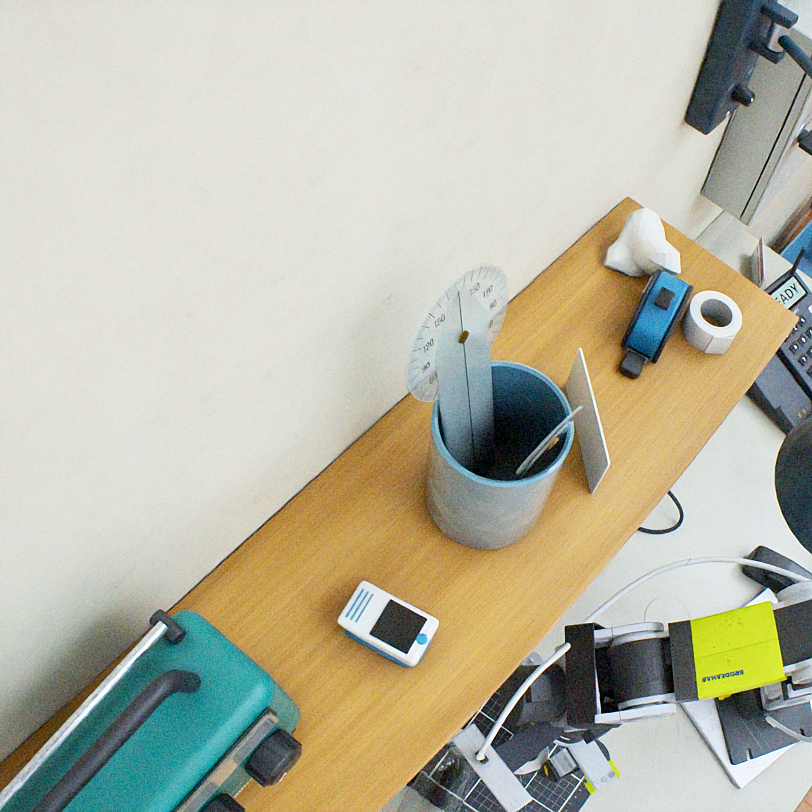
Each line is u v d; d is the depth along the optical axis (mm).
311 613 531
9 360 275
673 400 613
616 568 989
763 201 899
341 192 374
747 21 575
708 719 882
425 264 495
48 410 311
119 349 323
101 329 306
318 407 511
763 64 751
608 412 607
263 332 403
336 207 379
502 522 504
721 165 895
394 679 510
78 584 417
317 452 558
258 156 312
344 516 565
